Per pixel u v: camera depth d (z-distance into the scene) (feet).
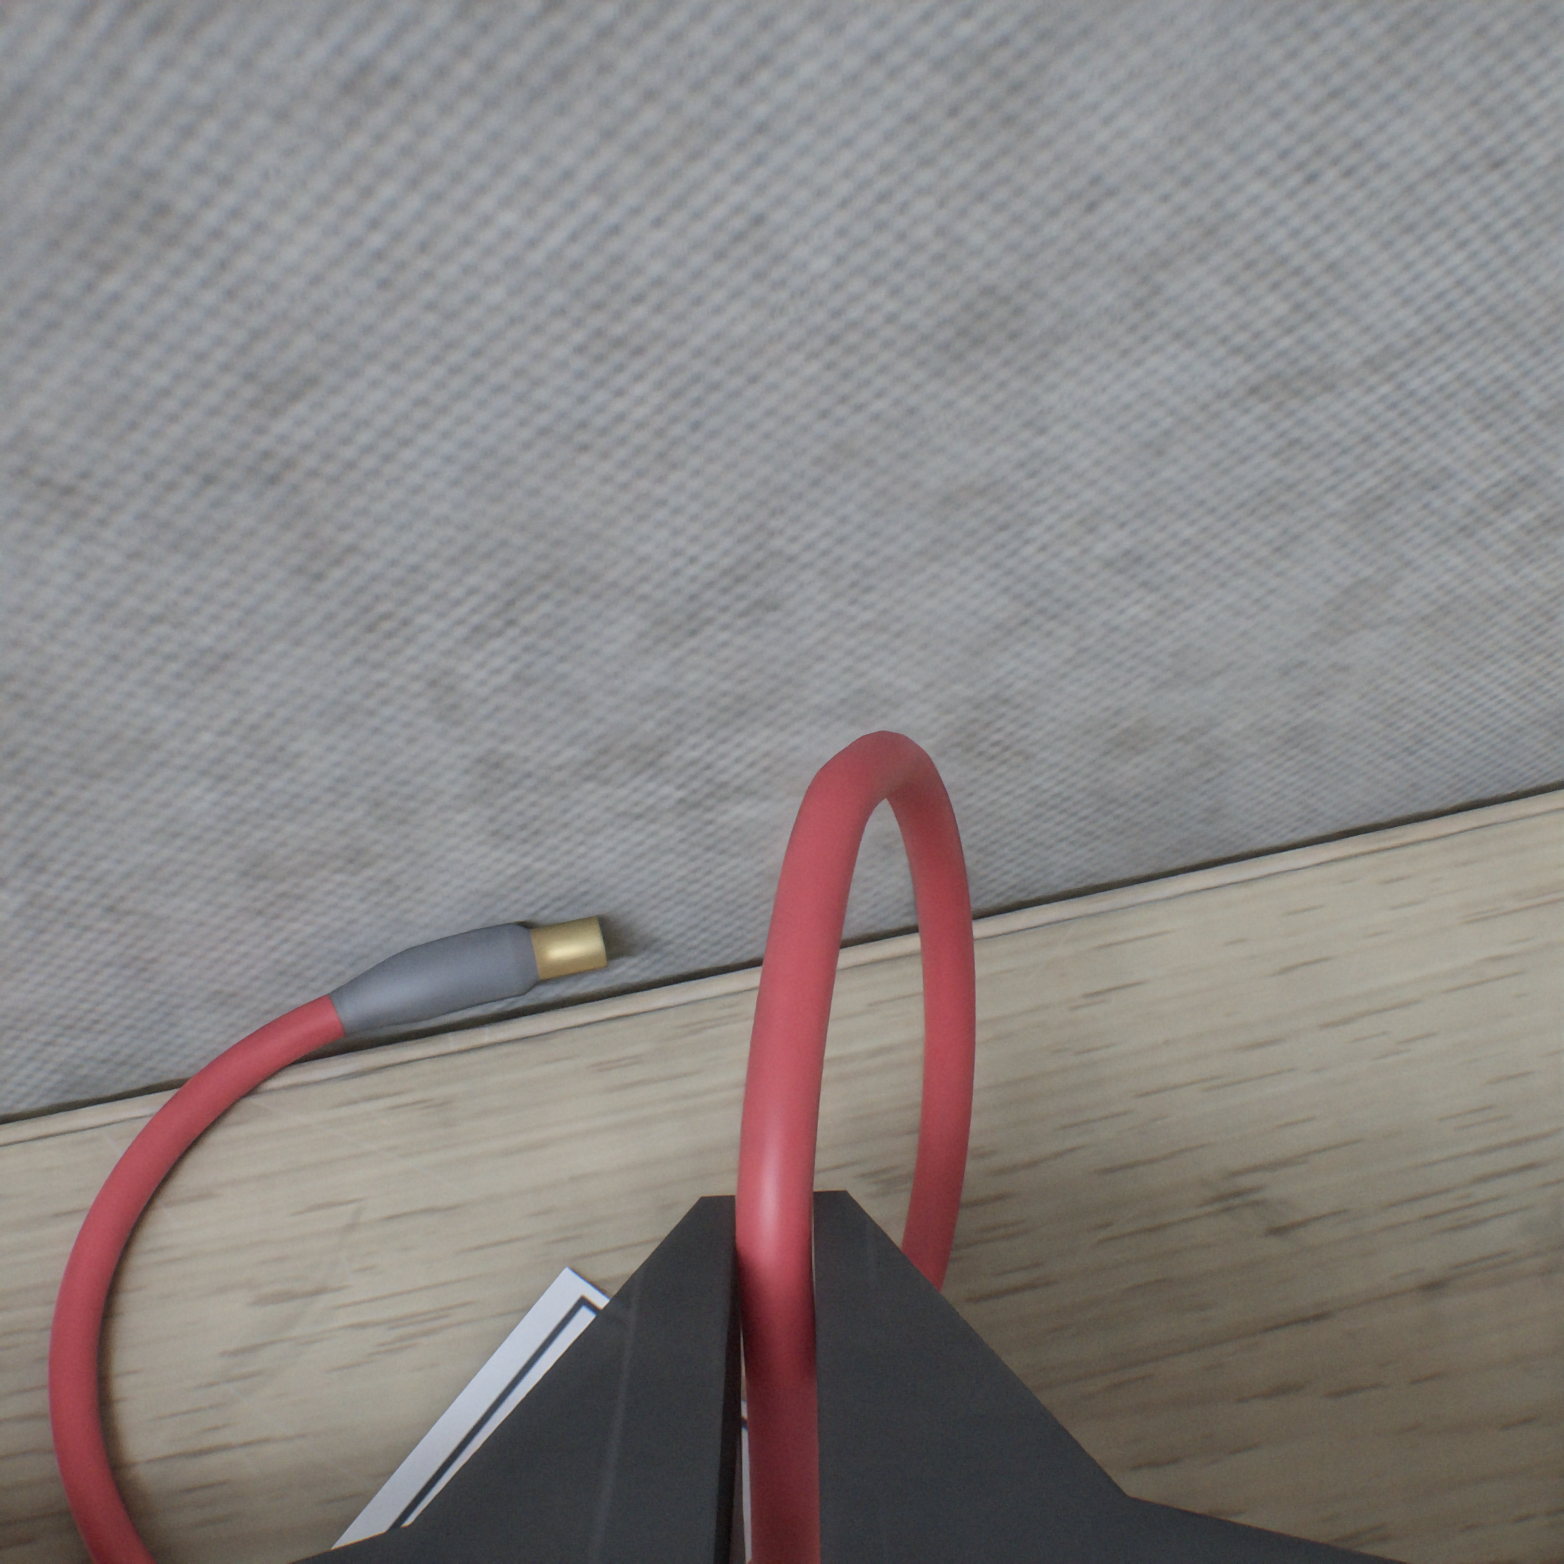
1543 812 0.899
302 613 0.629
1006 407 0.629
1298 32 0.522
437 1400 0.757
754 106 0.500
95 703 0.641
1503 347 0.665
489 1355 0.766
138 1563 0.704
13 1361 0.755
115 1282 0.771
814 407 0.606
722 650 0.705
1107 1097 0.824
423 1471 0.740
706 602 0.679
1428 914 0.869
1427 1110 0.827
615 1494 0.390
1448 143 0.572
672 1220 0.793
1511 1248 0.801
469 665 0.675
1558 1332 0.785
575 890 0.828
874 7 0.483
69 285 0.493
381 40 0.455
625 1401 0.423
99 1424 0.733
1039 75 0.514
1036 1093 0.824
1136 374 0.630
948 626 0.728
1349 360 0.651
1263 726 0.856
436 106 0.476
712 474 0.622
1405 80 0.546
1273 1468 0.757
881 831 0.851
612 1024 0.830
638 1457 0.402
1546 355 0.675
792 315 0.570
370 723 0.690
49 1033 0.822
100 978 0.793
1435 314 0.641
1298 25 0.520
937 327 0.589
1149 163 0.551
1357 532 0.742
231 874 0.751
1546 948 0.863
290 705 0.669
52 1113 0.886
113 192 0.472
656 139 0.502
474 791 0.744
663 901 0.856
